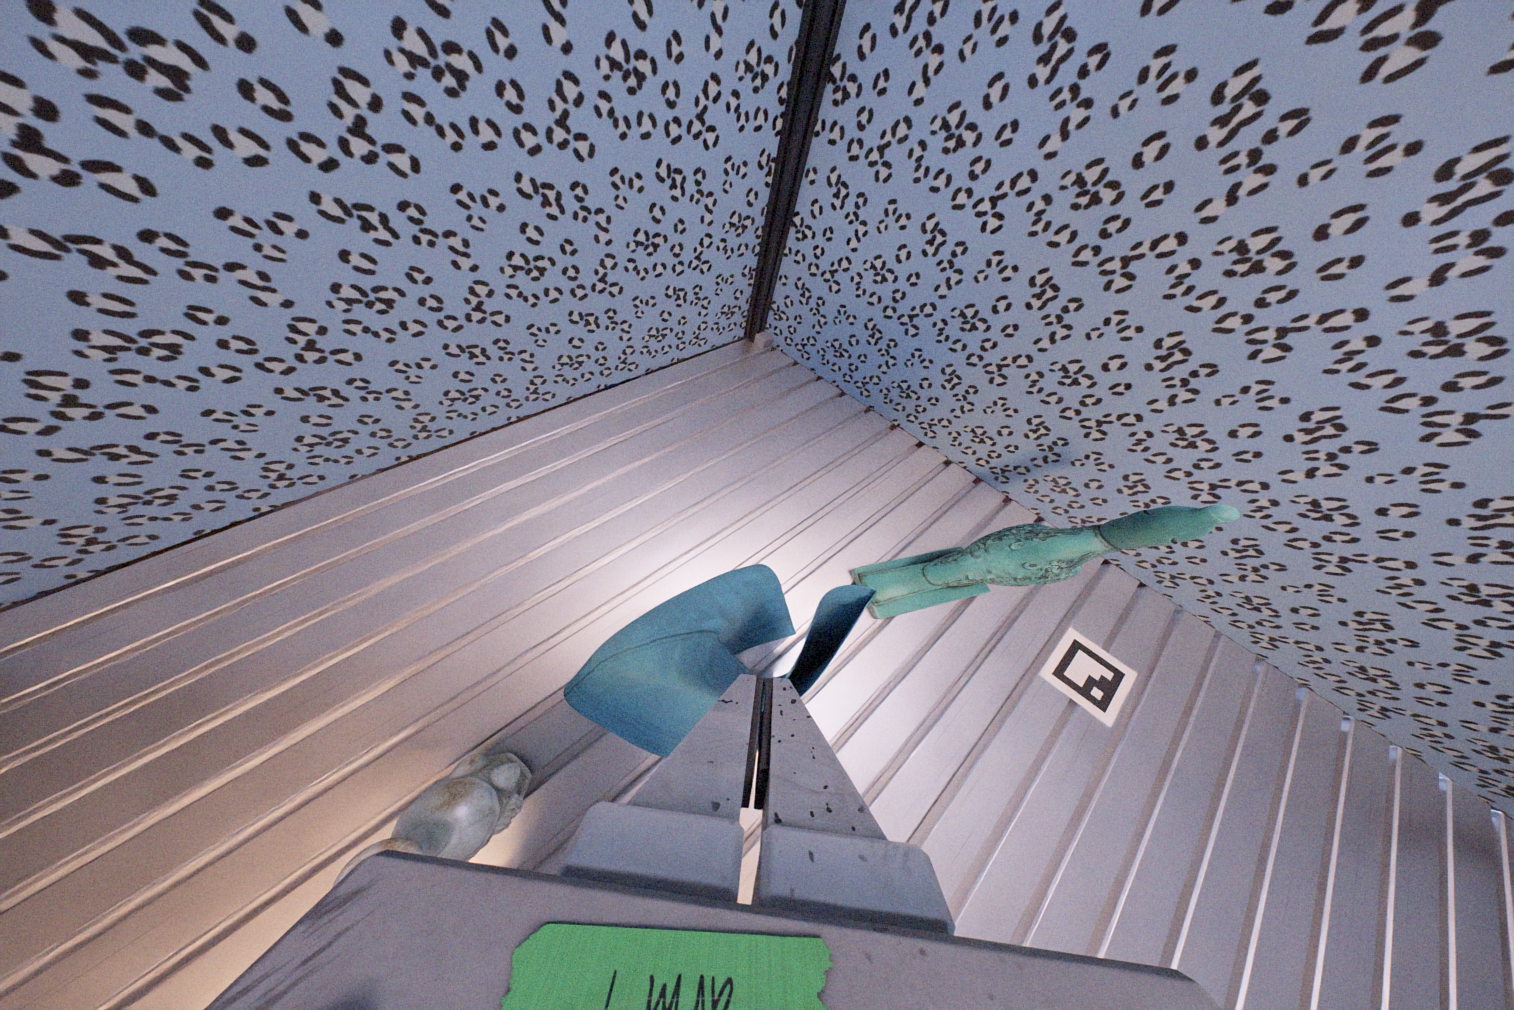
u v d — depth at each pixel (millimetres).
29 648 242
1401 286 181
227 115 149
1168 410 274
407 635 269
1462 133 149
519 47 179
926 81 235
